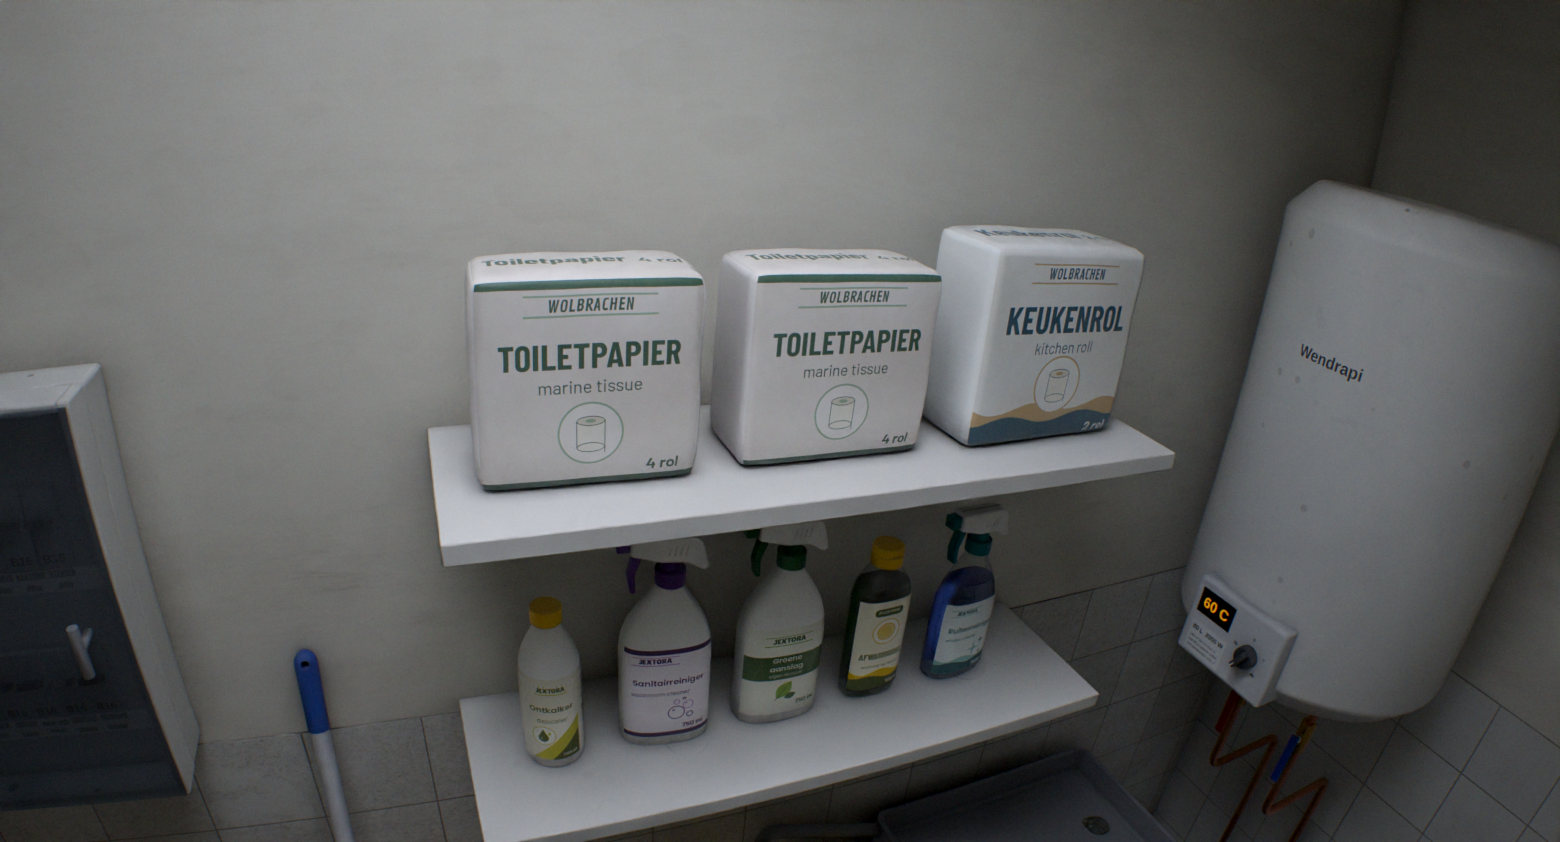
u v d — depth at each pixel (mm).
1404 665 1001
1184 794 1820
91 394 661
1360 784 1390
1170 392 1282
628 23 768
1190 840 1801
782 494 794
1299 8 1074
